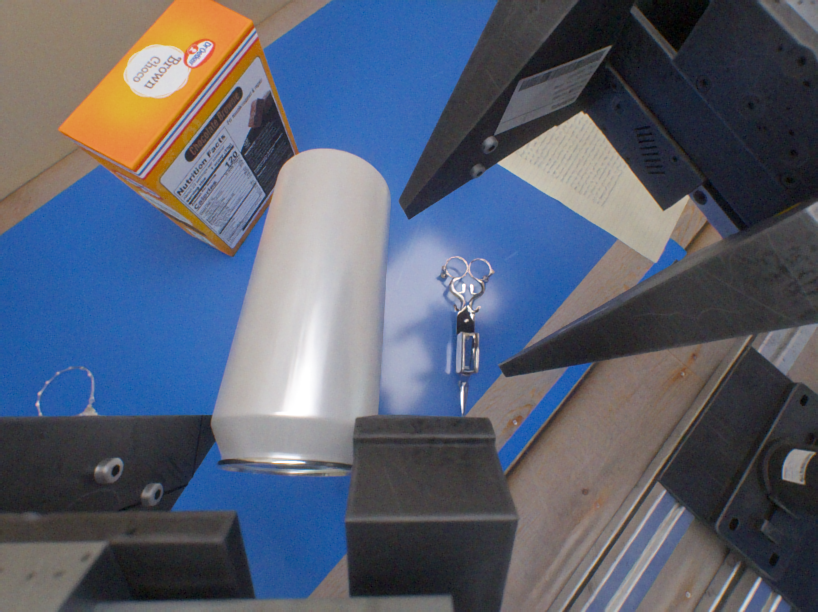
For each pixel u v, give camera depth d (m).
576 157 0.496
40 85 0.376
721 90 0.100
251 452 0.126
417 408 0.409
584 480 0.409
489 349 0.430
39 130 0.403
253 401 0.127
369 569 0.055
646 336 0.102
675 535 0.366
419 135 0.485
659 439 0.426
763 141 0.097
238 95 0.313
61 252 0.415
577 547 0.393
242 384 0.133
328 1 0.523
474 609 0.060
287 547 0.370
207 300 0.416
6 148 0.392
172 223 0.432
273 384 0.130
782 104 0.089
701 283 0.091
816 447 0.347
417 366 0.419
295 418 0.125
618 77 0.132
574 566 0.389
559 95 0.132
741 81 0.094
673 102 0.118
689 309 0.094
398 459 0.062
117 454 0.098
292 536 0.372
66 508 0.083
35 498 0.076
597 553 0.381
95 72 0.404
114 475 0.093
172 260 0.423
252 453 0.126
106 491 0.094
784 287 0.081
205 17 0.285
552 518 0.398
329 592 0.366
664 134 0.127
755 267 0.084
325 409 0.130
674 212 0.493
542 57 0.108
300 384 0.131
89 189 0.433
